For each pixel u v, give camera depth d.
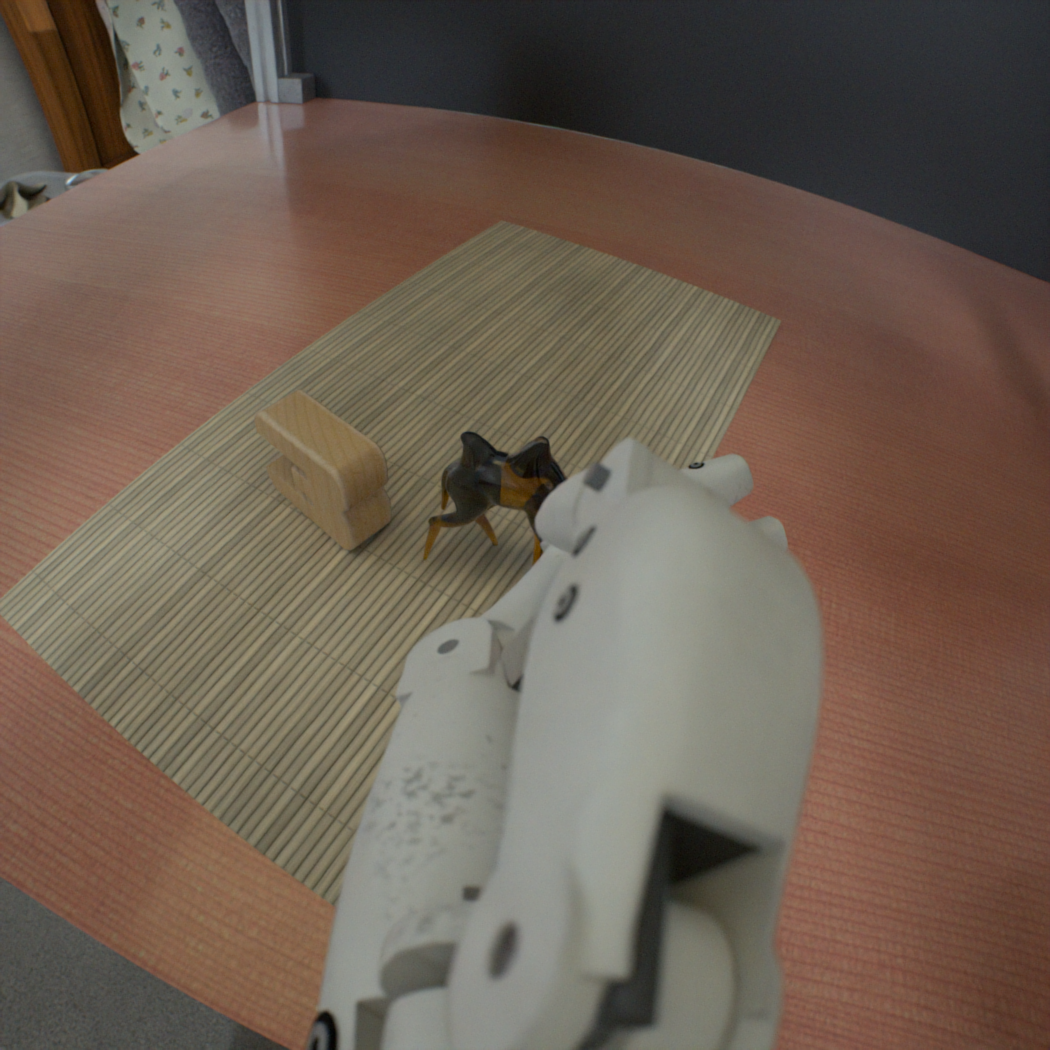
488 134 0.702
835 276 0.542
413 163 0.619
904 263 0.595
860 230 0.636
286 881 0.205
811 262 0.554
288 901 0.200
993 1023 0.184
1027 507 0.366
